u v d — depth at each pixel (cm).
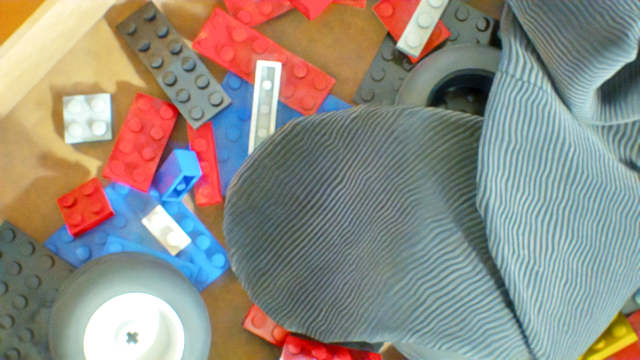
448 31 54.4
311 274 52.6
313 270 52.5
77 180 54.9
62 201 54.2
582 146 51.8
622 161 53.4
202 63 55.4
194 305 50.2
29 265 53.7
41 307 53.6
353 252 51.4
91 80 55.3
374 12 55.7
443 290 49.3
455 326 48.9
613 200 51.6
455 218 50.2
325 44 55.5
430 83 52.0
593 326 51.5
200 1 55.7
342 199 52.5
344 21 55.6
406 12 54.6
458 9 55.2
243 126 54.8
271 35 55.5
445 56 52.2
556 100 52.1
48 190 54.8
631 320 53.6
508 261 49.4
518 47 52.4
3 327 53.5
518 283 49.4
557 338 50.4
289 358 53.0
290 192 53.4
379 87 55.0
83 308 49.3
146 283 49.6
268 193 53.4
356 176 52.3
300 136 53.4
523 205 50.5
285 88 54.3
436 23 54.4
